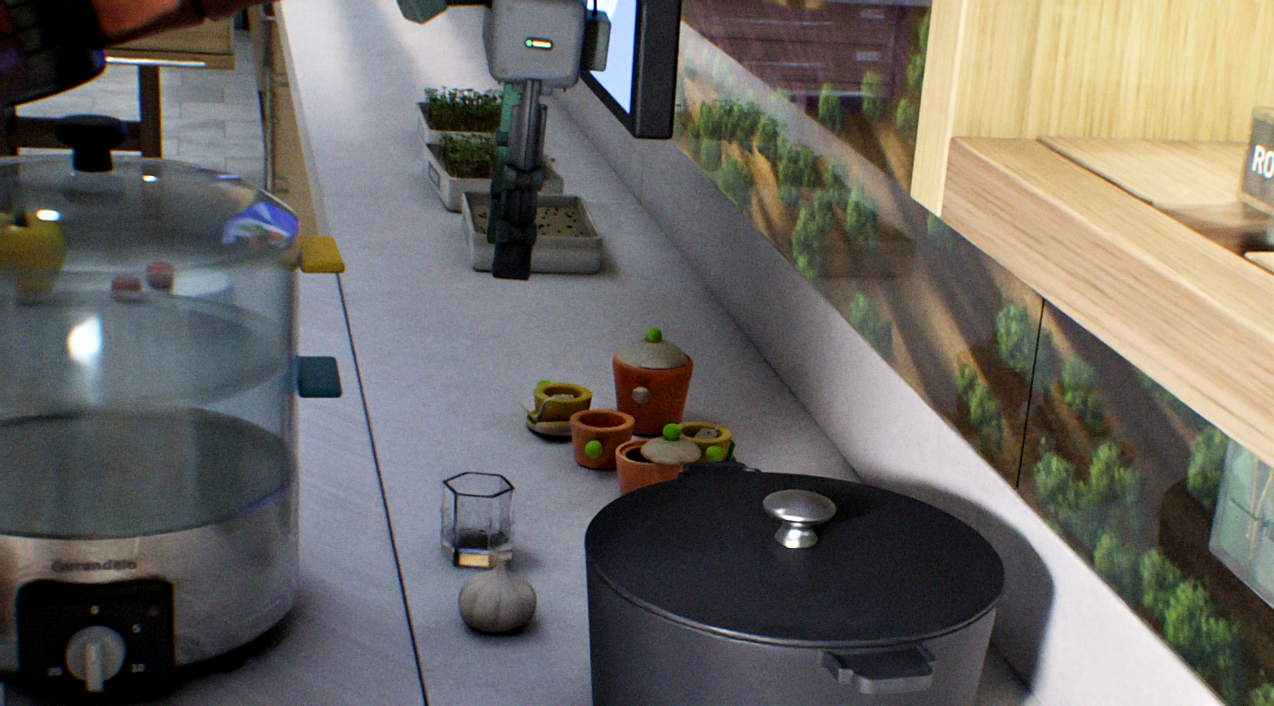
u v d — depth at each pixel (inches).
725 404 74.46
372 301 82.95
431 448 67.44
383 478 64.54
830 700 44.50
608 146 111.96
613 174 109.61
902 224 64.20
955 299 59.63
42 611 47.21
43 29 44.36
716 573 46.41
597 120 115.11
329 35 143.83
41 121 233.68
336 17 151.74
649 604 44.83
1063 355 52.01
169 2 45.68
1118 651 48.65
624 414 67.71
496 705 50.63
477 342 78.95
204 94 296.67
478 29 152.68
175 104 288.03
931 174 35.03
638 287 88.56
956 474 59.26
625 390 69.75
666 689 45.35
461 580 57.59
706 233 89.58
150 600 47.81
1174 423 45.99
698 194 90.99
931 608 45.89
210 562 49.15
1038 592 53.38
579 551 60.30
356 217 95.75
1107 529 49.53
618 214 101.04
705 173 90.28
